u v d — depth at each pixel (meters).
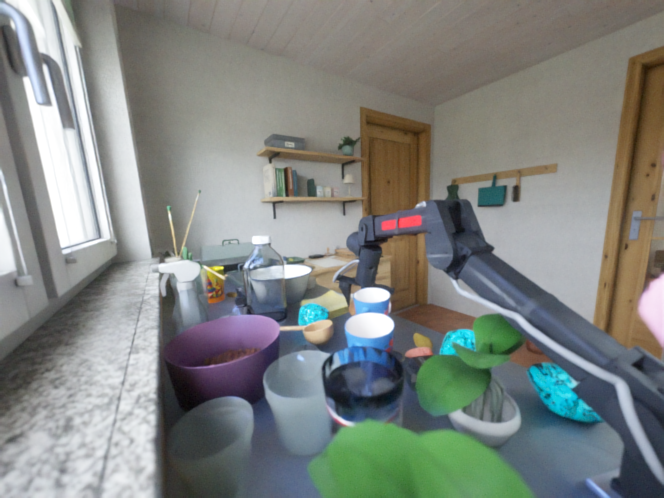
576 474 0.297
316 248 2.179
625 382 0.245
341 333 0.671
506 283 0.344
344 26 1.557
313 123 2.030
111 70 1.020
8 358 0.331
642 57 1.623
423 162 2.879
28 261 0.377
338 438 0.160
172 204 1.561
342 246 2.333
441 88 2.408
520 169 2.235
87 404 0.241
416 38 1.691
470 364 0.275
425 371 0.311
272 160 1.878
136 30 1.379
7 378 0.287
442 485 0.116
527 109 2.154
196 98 1.569
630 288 1.875
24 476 0.174
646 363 0.266
